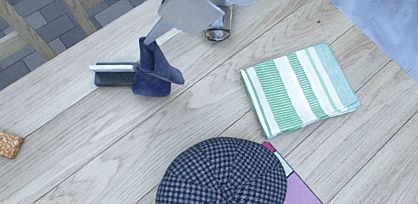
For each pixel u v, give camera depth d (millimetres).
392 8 821
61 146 555
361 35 685
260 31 668
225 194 444
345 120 613
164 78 449
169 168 464
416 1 835
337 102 613
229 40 655
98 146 560
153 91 562
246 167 489
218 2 264
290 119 587
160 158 562
